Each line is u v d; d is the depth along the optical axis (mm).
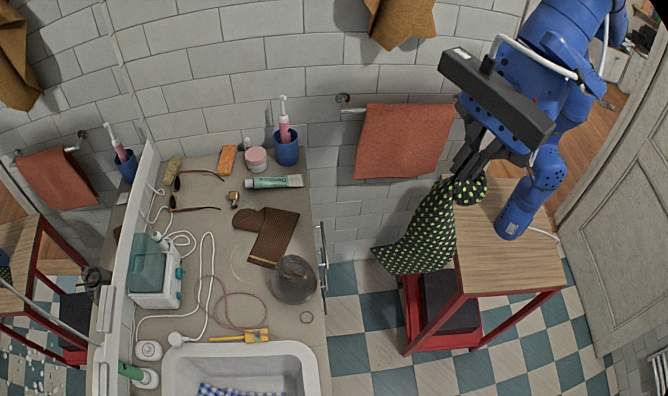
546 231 957
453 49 293
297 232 902
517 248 924
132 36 708
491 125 329
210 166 1038
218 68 846
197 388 743
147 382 636
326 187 1307
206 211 939
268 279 824
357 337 1573
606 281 1398
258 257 852
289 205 952
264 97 948
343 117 1042
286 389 778
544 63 218
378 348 1539
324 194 1340
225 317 764
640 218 1137
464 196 400
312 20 768
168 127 980
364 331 1592
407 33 697
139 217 879
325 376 688
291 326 756
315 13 752
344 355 1521
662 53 789
